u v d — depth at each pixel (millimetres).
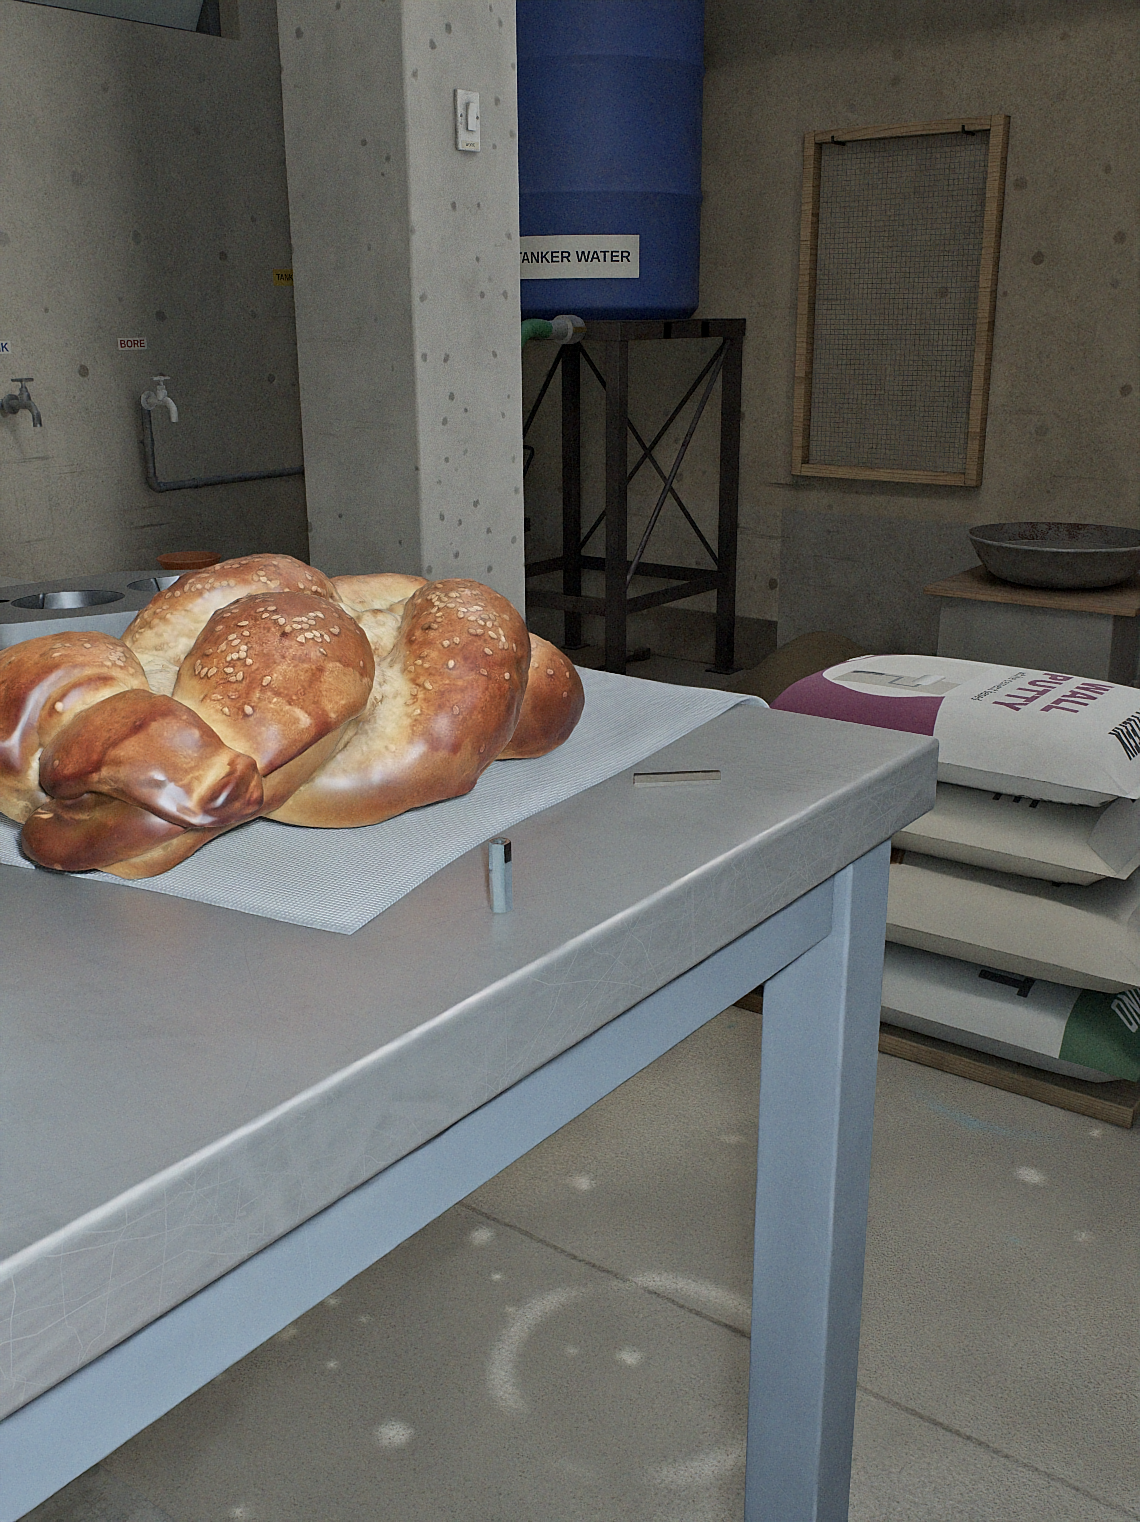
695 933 426
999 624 3245
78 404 3674
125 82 3622
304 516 4353
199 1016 339
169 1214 278
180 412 3928
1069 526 3490
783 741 550
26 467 3589
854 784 501
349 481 2517
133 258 3728
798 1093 578
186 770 388
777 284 3872
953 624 3311
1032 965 1878
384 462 2457
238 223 3973
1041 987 1926
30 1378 258
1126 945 1818
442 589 474
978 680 2062
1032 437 3566
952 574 3775
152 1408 308
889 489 3823
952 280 3590
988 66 3417
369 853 436
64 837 402
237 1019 337
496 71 2395
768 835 454
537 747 509
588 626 4533
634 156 3506
